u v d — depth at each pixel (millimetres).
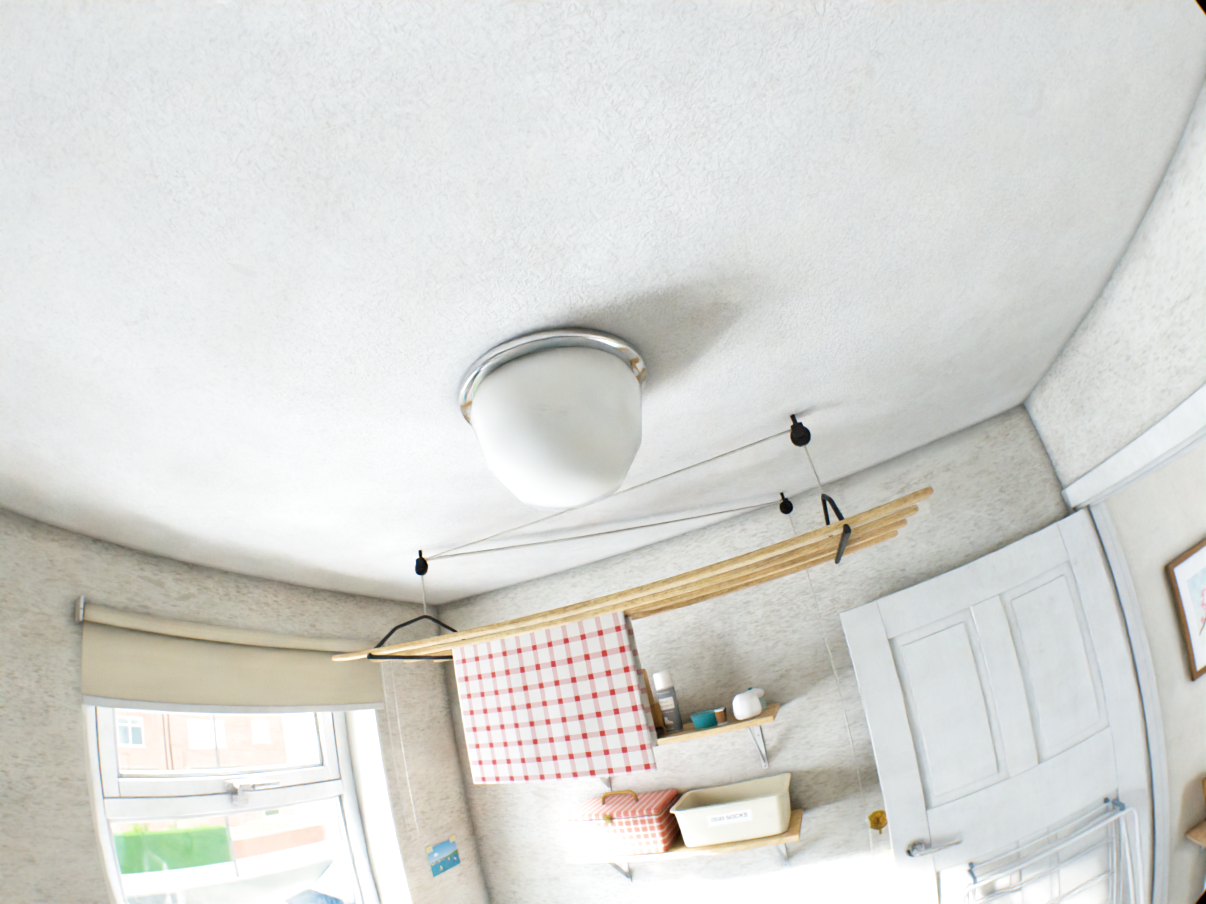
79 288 302
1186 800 504
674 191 414
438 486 876
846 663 1206
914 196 442
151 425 516
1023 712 870
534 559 1460
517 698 996
